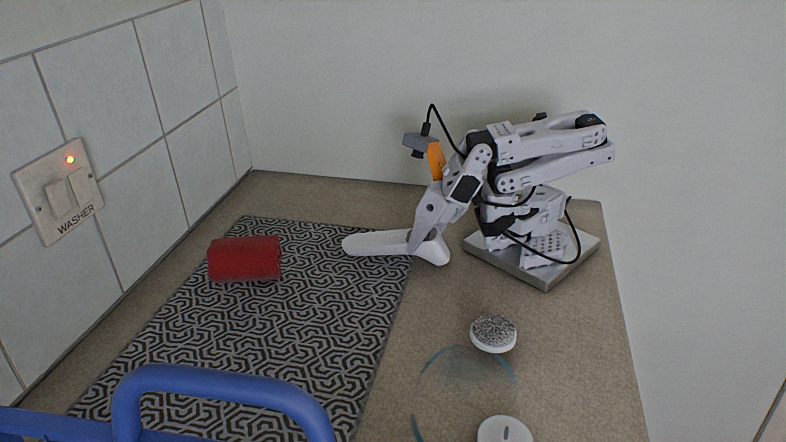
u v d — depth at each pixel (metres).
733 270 0.866
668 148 0.788
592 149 0.618
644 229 0.864
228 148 0.887
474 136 0.621
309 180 0.931
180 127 0.754
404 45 0.797
